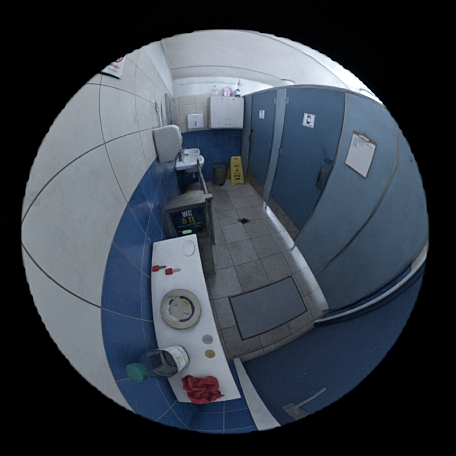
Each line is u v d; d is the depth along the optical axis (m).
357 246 0.639
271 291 1.247
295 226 1.457
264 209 2.156
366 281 0.515
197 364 0.199
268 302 1.167
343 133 0.459
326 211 0.942
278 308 1.113
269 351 0.807
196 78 1.009
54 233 0.054
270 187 1.819
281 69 0.493
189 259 0.418
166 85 0.636
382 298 0.243
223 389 0.141
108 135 0.161
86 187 0.129
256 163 2.016
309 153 0.920
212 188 2.604
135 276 0.283
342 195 0.721
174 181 1.309
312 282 1.271
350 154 0.497
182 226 0.738
